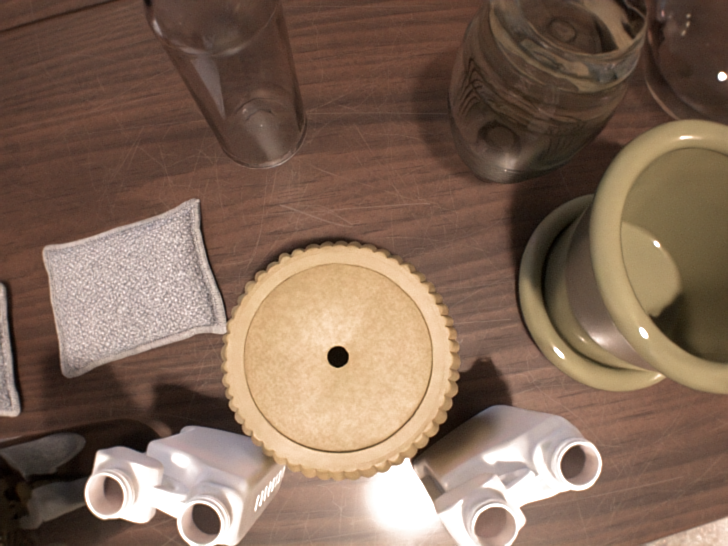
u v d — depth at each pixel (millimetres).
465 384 388
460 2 458
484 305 401
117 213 416
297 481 374
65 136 431
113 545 361
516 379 389
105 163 425
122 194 419
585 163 425
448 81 440
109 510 225
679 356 245
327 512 369
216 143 428
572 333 355
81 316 374
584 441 227
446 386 287
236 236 412
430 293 300
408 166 424
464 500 235
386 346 295
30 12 451
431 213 416
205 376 389
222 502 226
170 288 379
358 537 365
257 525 367
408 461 377
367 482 374
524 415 293
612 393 387
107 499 250
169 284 379
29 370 389
